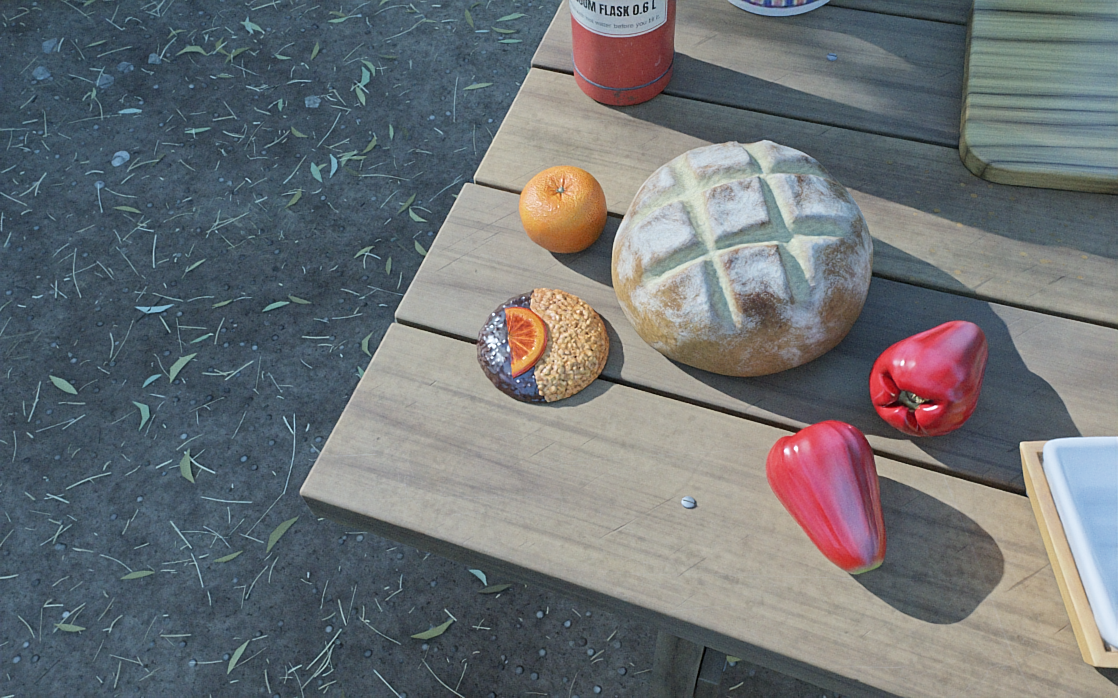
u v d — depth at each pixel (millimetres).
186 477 1492
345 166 1827
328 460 640
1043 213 714
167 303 1676
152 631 1372
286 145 1864
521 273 714
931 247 704
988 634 558
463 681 1307
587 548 597
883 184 738
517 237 732
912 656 554
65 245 1754
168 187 1821
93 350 1631
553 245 700
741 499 609
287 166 1835
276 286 1684
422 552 1407
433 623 1351
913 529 593
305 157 1844
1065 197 721
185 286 1695
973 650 554
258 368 1595
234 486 1483
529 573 601
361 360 1591
